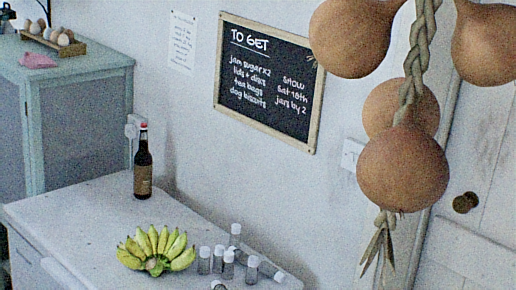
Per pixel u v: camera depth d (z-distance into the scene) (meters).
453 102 1.673
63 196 2.143
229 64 1.985
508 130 1.615
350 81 1.671
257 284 1.790
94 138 2.392
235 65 1.966
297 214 1.933
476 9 0.414
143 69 2.352
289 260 2.008
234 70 1.975
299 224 1.937
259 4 1.846
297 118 1.827
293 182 1.914
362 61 0.422
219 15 1.952
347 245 1.813
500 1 1.554
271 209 2.014
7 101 2.294
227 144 2.098
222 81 2.028
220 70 2.018
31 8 2.893
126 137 2.482
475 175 1.711
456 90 1.660
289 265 2.014
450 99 1.653
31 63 2.163
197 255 1.895
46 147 2.407
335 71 0.434
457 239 1.771
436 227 1.813
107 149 2.458
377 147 0.403
